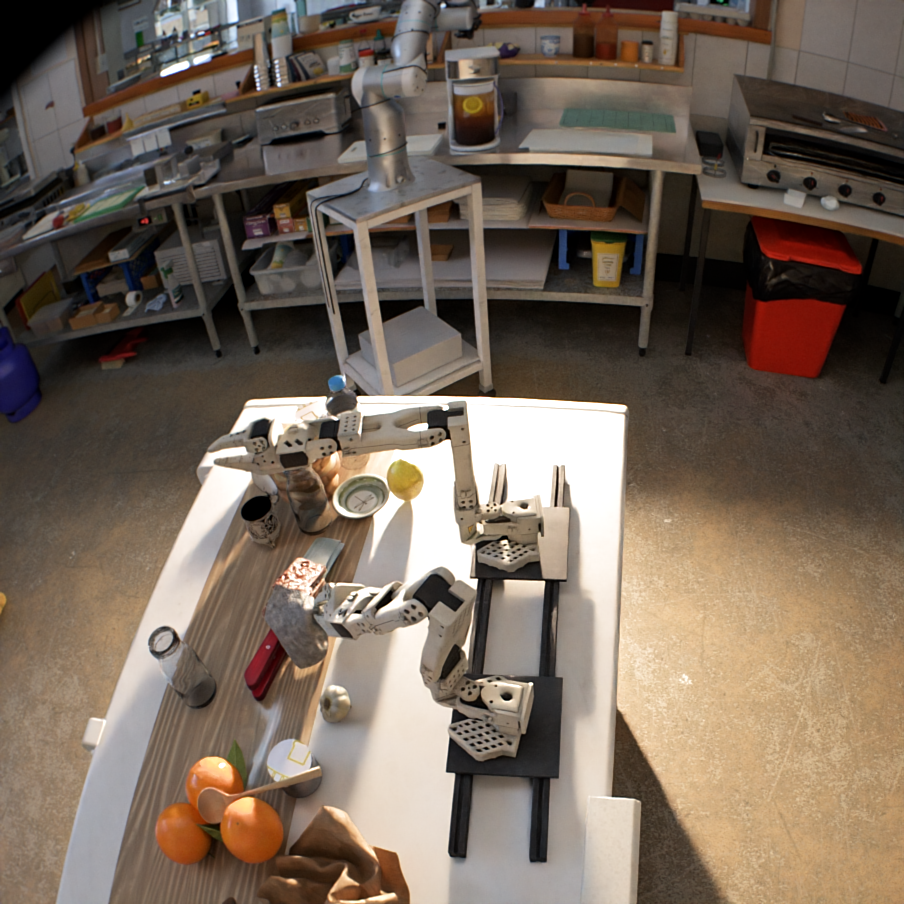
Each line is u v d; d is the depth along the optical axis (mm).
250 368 2782
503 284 2587
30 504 2346
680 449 2493
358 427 824
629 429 2545
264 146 2328
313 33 2079
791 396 2705
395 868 782
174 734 886
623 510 1136
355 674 954
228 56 2075
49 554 2191
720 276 3133
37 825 1607
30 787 1672
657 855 1696
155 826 808
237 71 2174
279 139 2331
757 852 1699
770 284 2386
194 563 1057
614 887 799
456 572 1055
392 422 842
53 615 2034
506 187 2431
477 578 1020
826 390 2746
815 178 2142
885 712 1924
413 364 2305
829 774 1819
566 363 2766
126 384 2779
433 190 1800
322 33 2062
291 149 2247
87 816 803
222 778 779
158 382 2767
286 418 1256
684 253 2964
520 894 796
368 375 2373
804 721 1908
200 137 2354
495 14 2053
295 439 814
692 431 2551
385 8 3787
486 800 862
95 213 2095
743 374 2770
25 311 2583
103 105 2118
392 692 941
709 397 2671
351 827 780
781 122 2030
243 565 1055
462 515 957
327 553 1055
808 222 2158
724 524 2300
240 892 771
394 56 1494
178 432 2553
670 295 3111
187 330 3013
